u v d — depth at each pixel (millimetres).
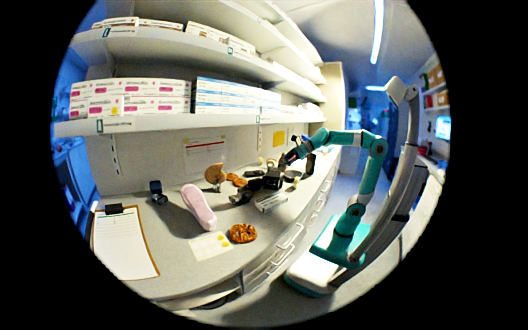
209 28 407
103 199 192
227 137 707
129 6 140
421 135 676
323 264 407
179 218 298
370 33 684
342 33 942
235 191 513
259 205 394
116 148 298
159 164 447
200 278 111
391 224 138
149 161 412
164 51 301
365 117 5086
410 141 134
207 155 622
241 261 181
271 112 600
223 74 643
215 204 410
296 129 1334
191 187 378
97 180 202
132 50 222
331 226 433
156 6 229
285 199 426
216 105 457
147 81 281
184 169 536
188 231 254
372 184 307
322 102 1448
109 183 253
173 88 350
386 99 3172
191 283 89
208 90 426
